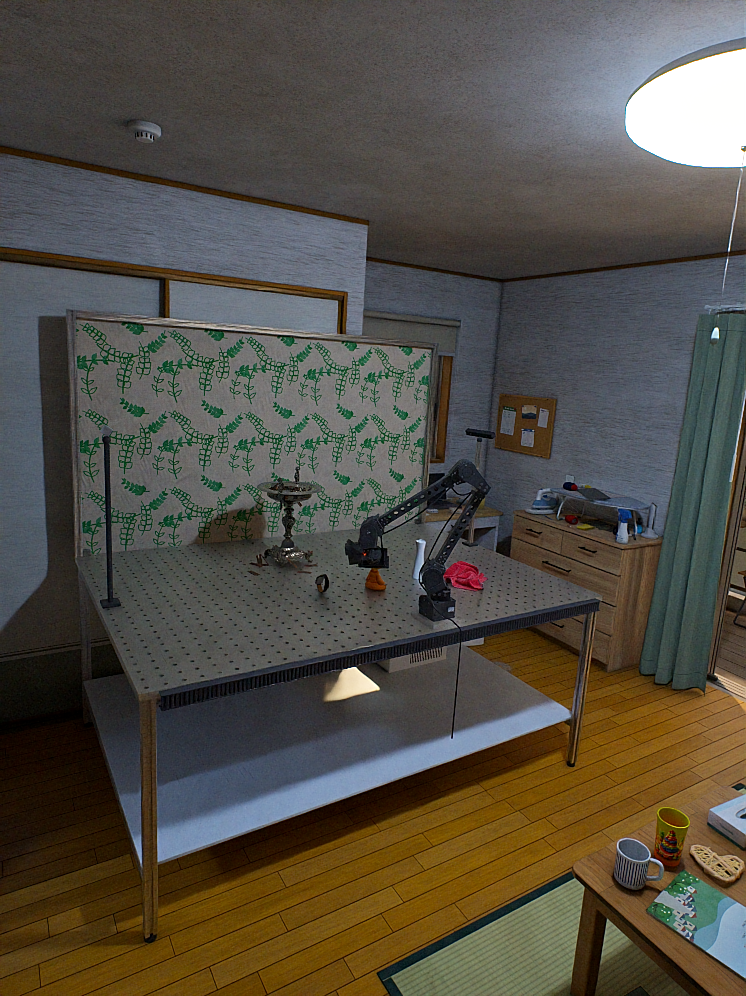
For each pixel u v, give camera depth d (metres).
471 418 4.997
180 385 2.825
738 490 3.517
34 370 2.609
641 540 3.693
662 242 3.266
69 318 2.516
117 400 2.698
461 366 4.845
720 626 3.707
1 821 2.263
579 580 3.837
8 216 2.418
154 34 1.462
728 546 3.578
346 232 3.148
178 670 1.795
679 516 3.496
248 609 2.264
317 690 2.853
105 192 2.570
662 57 1.422
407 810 2.450
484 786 2.622
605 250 3.555
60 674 2.900
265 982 1.738
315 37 1.430
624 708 3.320
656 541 3.700
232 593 2.408
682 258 3.616
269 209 2.928
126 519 2.814
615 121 1.787
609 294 4.060
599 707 3.314
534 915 2.005
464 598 2.511
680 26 1.295
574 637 3.893
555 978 1.799
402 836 2.313
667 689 3.557
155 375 2.760
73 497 2.659
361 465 3.414
